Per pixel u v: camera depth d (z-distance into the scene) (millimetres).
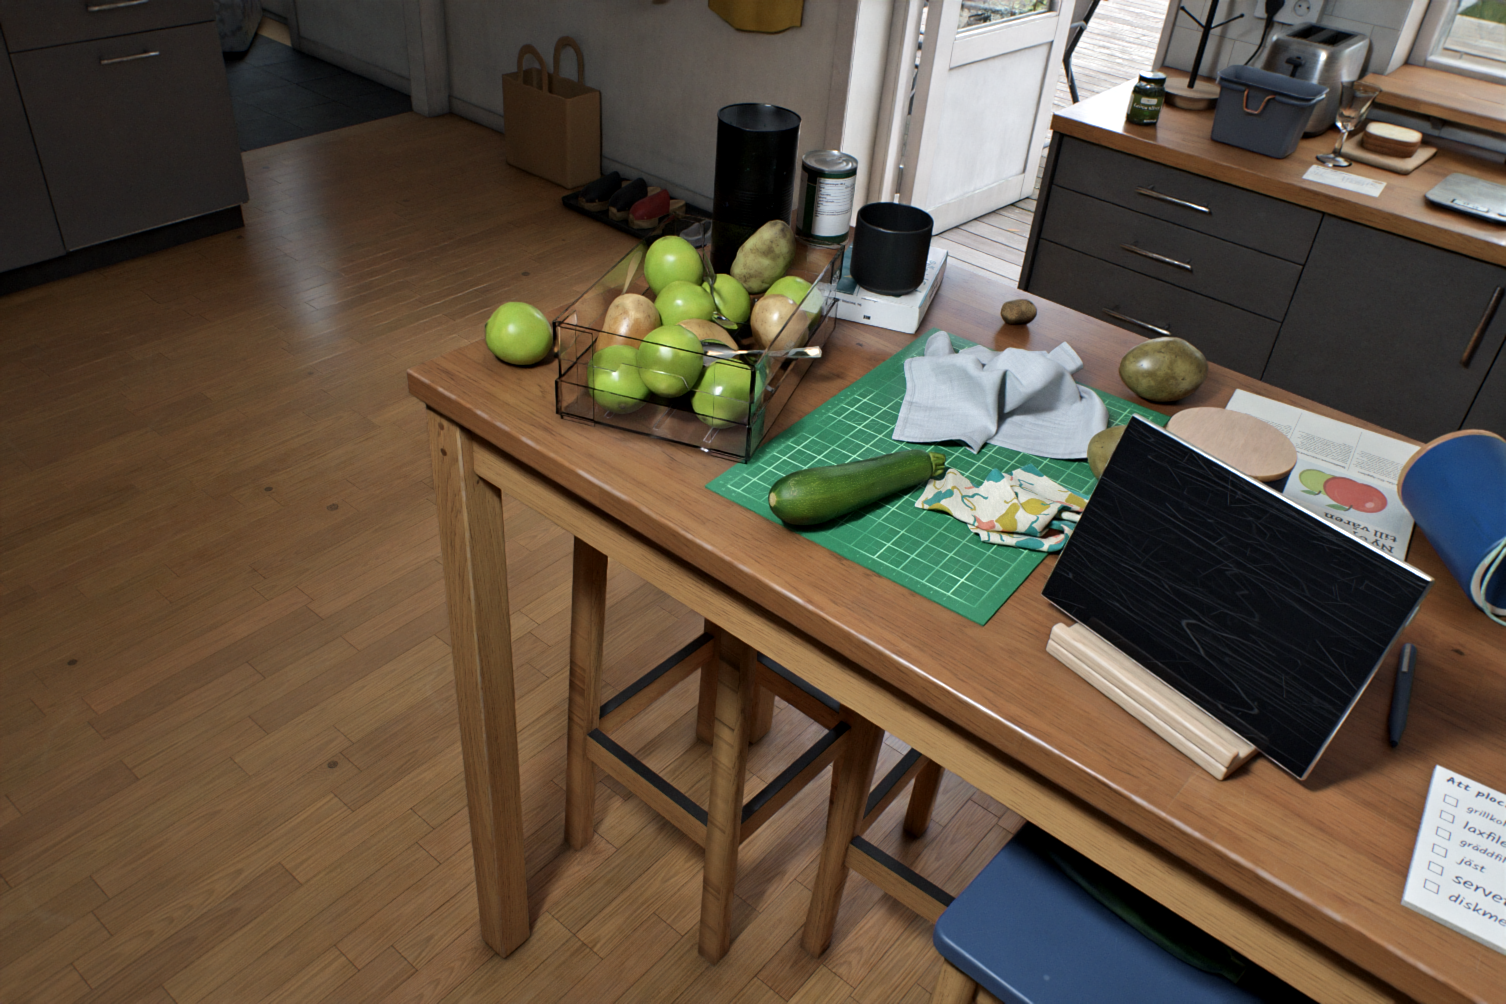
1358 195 2364
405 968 1837
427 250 3924
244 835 2014
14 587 2468
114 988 1777
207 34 3533
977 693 928
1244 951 885
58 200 3408
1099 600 965
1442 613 1052
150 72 3453
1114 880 1099
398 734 2220
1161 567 926
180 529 2661
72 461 2838
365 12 5143
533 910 1936
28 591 2462
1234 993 1055
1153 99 2589
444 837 2040
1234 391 1357
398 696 2298
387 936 1879
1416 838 841
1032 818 972
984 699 923
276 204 4136
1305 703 851
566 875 1995
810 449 1190
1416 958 761
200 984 1792
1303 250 2473
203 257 3764
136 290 3554
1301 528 849
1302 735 853
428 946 1870
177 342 3325
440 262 3858
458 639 1483
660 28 4105
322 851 1999
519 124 4455
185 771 2114
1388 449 1266
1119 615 953
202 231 3862
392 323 3503
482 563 1399
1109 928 1101
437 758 2180
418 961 1848
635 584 2620
